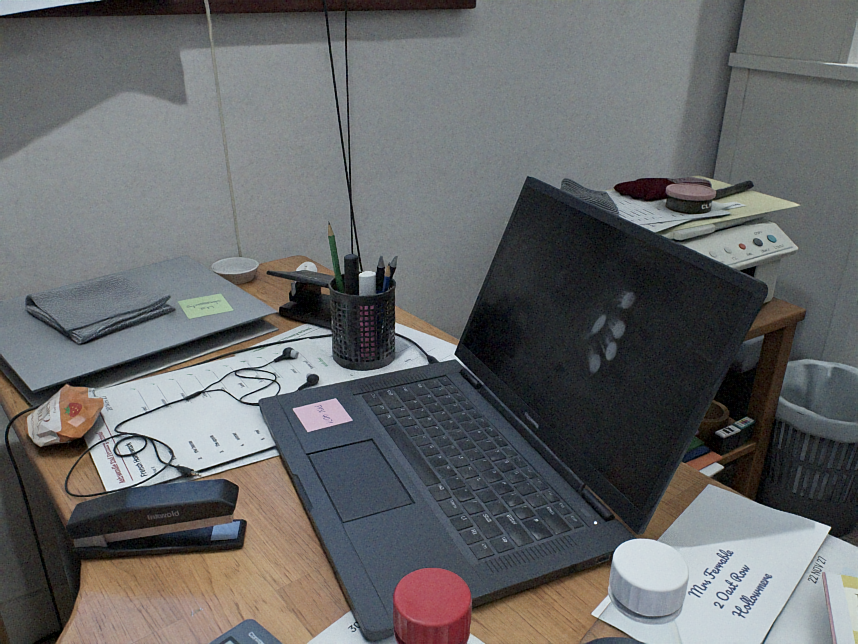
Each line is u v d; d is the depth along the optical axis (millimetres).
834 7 1541
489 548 626
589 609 585
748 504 698
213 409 832
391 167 1392
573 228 777
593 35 1534
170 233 1215
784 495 1596
